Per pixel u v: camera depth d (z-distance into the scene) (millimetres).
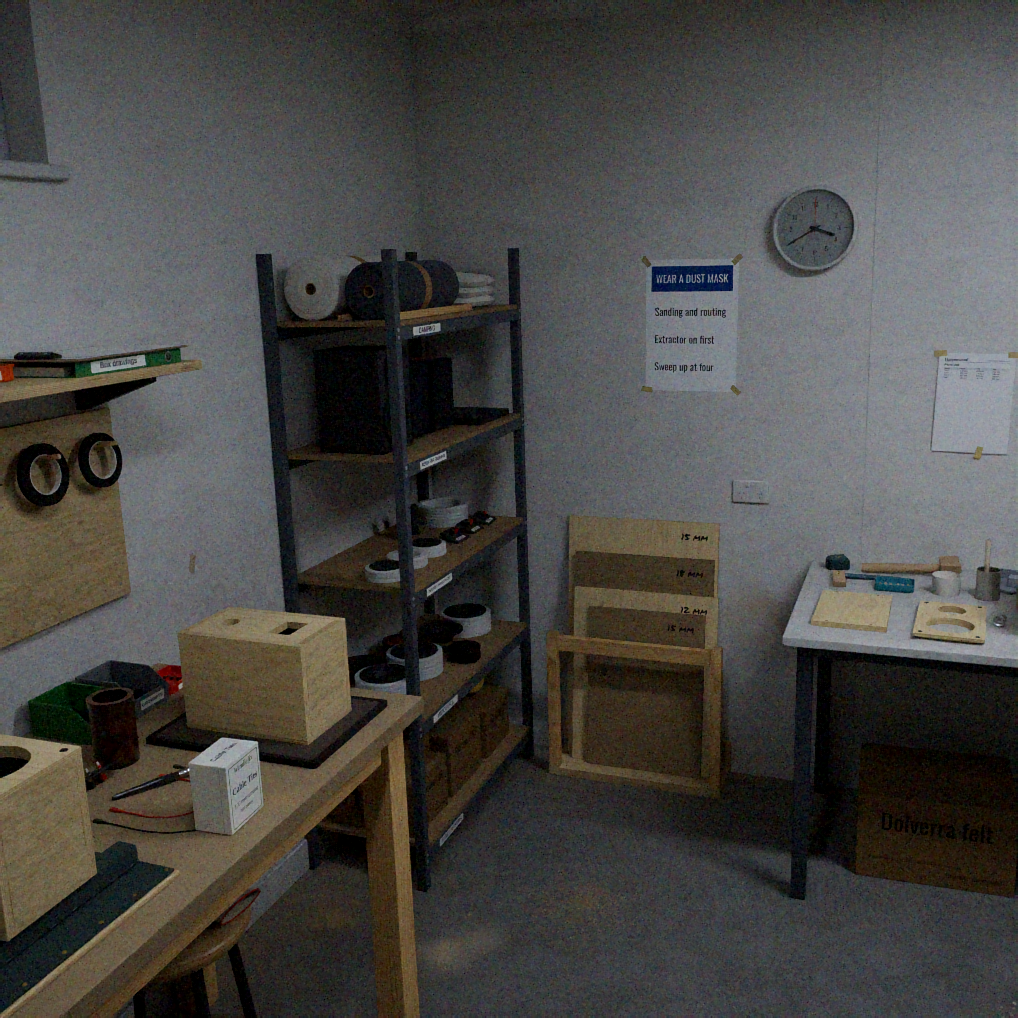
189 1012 2622
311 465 3148
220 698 2108
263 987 2704
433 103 3611
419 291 2931
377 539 3459
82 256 2261
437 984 2693
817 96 3181
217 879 1640
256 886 2977
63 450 2212
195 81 2573
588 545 3734
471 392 3793
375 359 2849
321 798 1920
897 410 3294
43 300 2168
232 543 2806
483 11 3445
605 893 3054
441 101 3599
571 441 3698
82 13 2227
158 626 2548
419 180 3689
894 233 3187
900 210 3168
